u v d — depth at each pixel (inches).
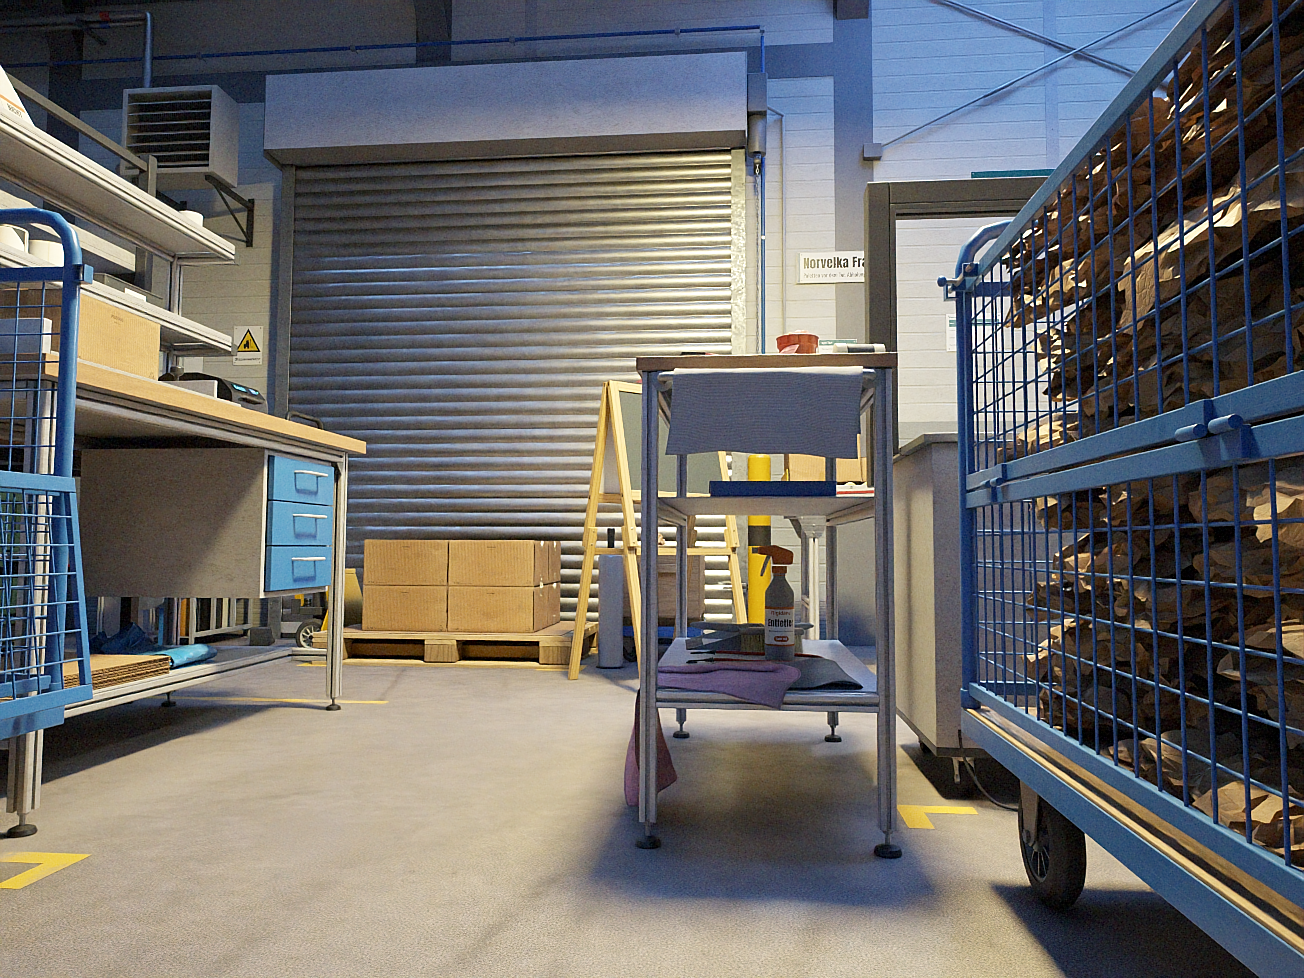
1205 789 37.14
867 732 105.05
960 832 68.29
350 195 211.40
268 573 100.94
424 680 143.81
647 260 203.54
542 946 48.51
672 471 143.87
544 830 68.29
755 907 53.89
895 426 89.13
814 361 65.19
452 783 81.64
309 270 211.60
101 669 83.50
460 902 54.43
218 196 218.96
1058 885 51.75
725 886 57.20
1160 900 55.27
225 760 89.92
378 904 54.07
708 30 206.67
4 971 45.38
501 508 202.95
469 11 215.63
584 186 205.90
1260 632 29.55
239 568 100.49
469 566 164.19
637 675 150.53
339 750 94.54
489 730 105.14
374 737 101.01
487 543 164.14
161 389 79.30
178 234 116.22
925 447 82.02
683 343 201.63
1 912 52.63
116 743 97.34
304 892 55.88
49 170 96.48
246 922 51.40
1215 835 28.98
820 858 62.44
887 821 63.33
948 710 77.80
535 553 163.91
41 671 67.66
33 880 57.58
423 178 209.90
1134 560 41.30
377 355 208.17
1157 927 51.32
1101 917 52.68
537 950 48.03
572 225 205.62
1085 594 50.52
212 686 136.70
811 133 205.45
